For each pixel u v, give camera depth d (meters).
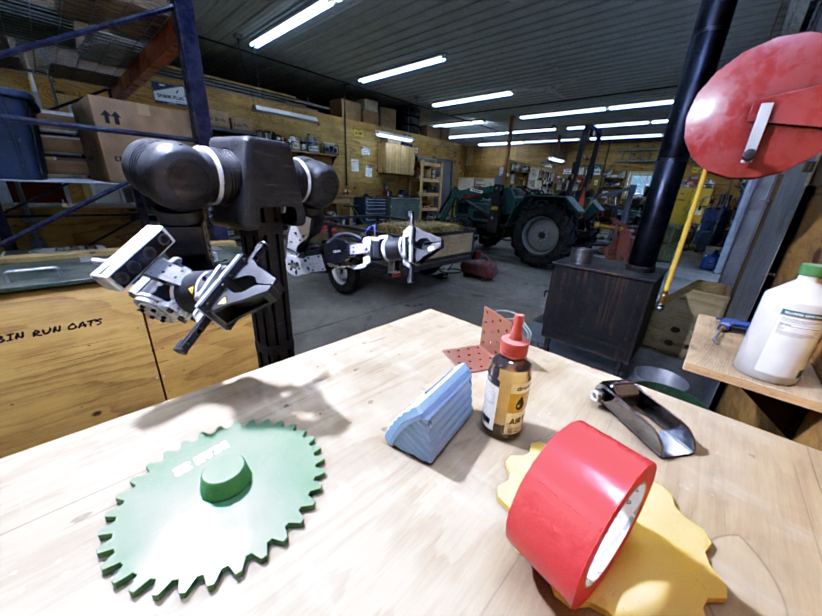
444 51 5.536
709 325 0.871
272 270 0.698
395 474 0.323
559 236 4.990
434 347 0.585
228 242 1.801
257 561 0.243
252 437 0.352
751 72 0.892
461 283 4.287
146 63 2.060
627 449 0.220
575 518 0.190
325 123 7.231
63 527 0.260
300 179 0.690
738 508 0.306
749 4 3.797
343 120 7.524
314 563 0.244
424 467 0.333
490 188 5.841
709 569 0.248
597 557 0.236
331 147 7.272
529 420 0.410
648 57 5.353
